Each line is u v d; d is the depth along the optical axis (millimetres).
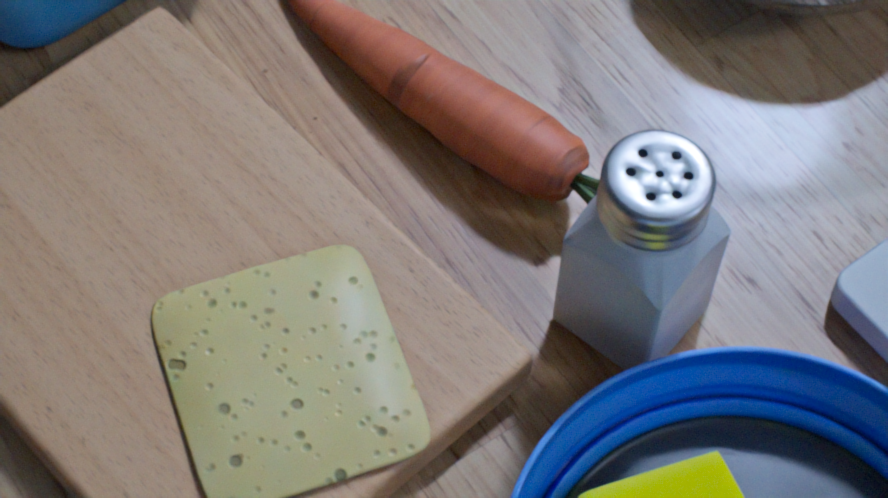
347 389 605
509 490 608
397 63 679
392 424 598
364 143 687
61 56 708
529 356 618
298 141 665
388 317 623
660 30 721
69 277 630
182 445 595
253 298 625
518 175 651
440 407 605
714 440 617
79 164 657
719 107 700
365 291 628
